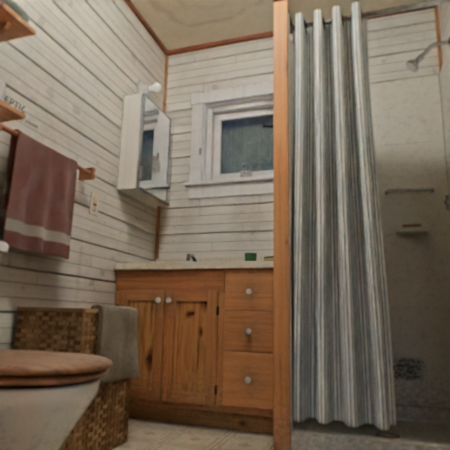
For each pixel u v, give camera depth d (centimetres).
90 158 230.5
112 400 182.2
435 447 155.9
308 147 201.1
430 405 226.7
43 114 197.6
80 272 218.7
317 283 181.0
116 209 252.6
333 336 182.1
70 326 166.4
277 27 206.4
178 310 230.5
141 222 280.0
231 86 303.3
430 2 190.8
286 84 199.2
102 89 243.5
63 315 168.3
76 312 166.9
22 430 92.0
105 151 244.2
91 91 233.5
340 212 182.7
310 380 181.6
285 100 197.8
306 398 177.6
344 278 176.9
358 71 191.6
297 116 196.8
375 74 272.1
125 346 189.6
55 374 91.8
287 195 189.0
